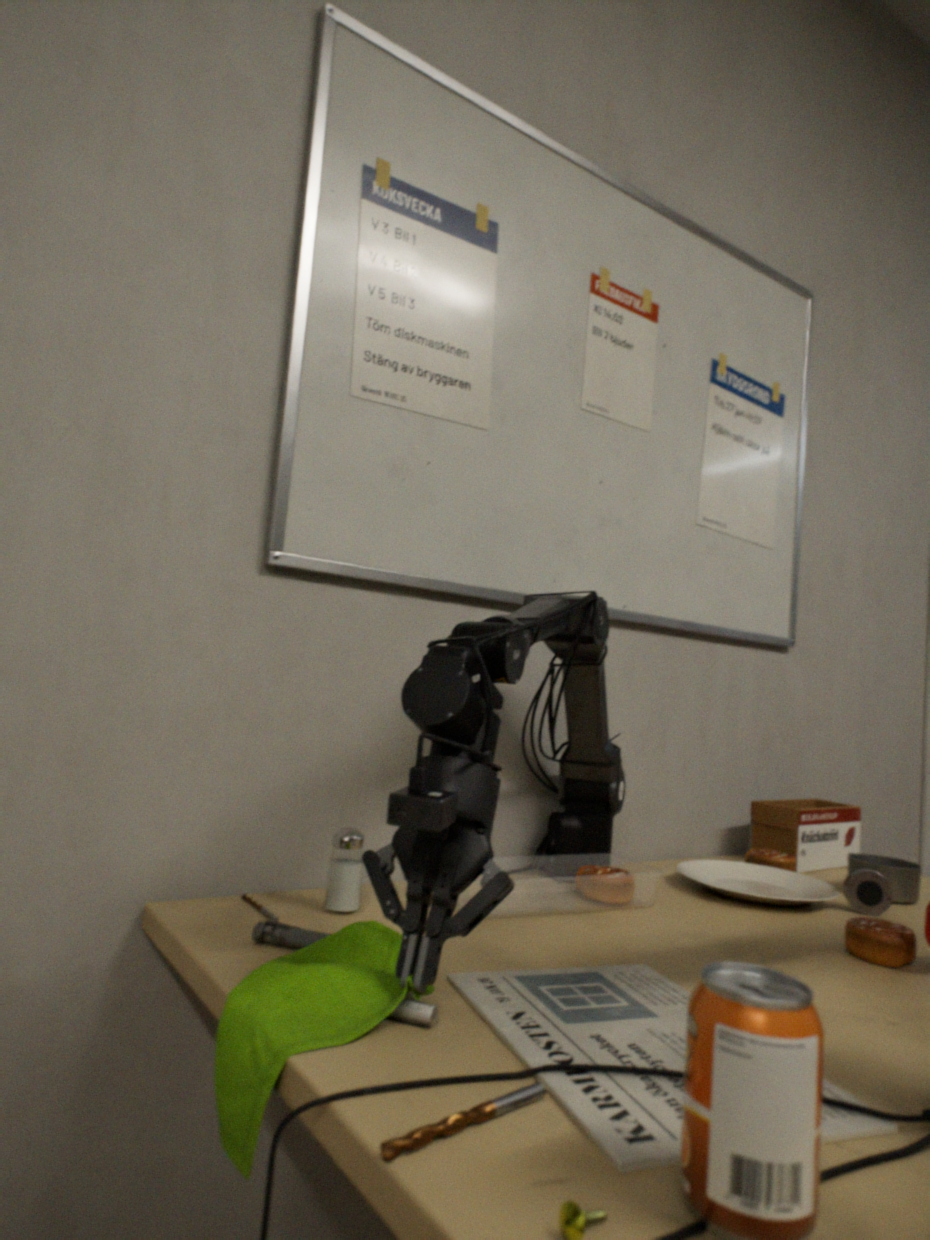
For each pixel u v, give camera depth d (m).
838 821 1.370
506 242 1.142
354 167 1.007
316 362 0.972
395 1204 0.422
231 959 0.710
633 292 1.287
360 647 1.011
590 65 1.259
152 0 0.886
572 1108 0.498
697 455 1.369
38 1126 0.802
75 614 0.827
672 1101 0.518
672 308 1.339
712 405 1.391
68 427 0.828
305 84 0.985
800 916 1.027
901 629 1.759
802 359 1.548
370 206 1.017
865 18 1.714
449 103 1.091
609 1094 0.519
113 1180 0.839
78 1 0.844
